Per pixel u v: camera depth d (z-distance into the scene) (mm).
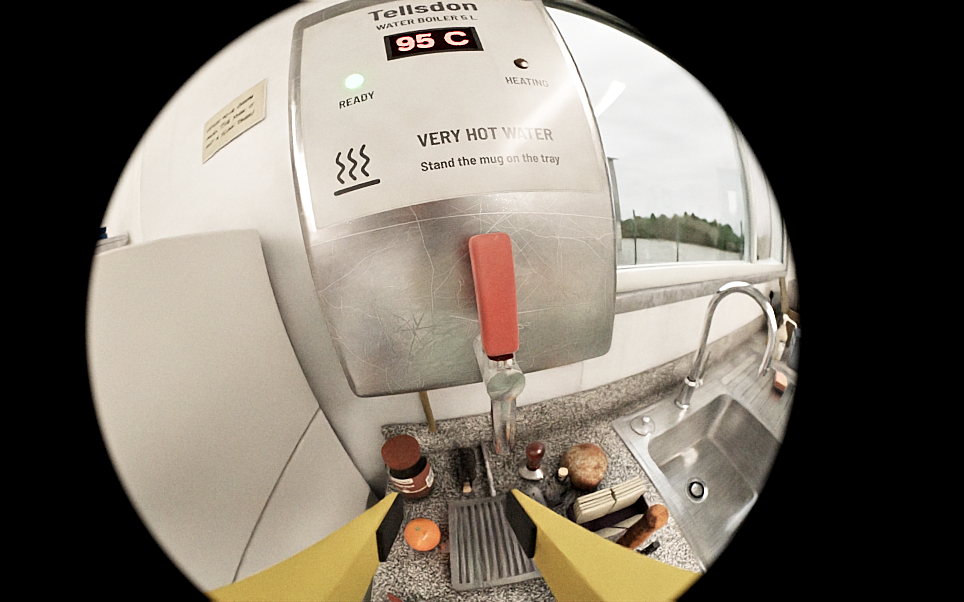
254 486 204
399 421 489
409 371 206
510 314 126
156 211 257
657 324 418
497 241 112
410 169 145
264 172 287
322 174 141
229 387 219
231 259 242
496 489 385
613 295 184
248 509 175
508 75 110
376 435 506
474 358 203
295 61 89
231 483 170
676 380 471
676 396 431
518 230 163
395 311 185
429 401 469
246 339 267
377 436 508
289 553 197
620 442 393
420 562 262
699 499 245
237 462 193
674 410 396
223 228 316
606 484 319
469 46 97
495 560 236
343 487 423
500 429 159
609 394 464
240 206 305
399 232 163
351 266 171
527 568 211
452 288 180
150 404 96
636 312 406
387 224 160
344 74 105
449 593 205
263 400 279
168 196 253
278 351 339
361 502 473
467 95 120
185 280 161
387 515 58
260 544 160
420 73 111
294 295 379
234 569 97
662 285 402
